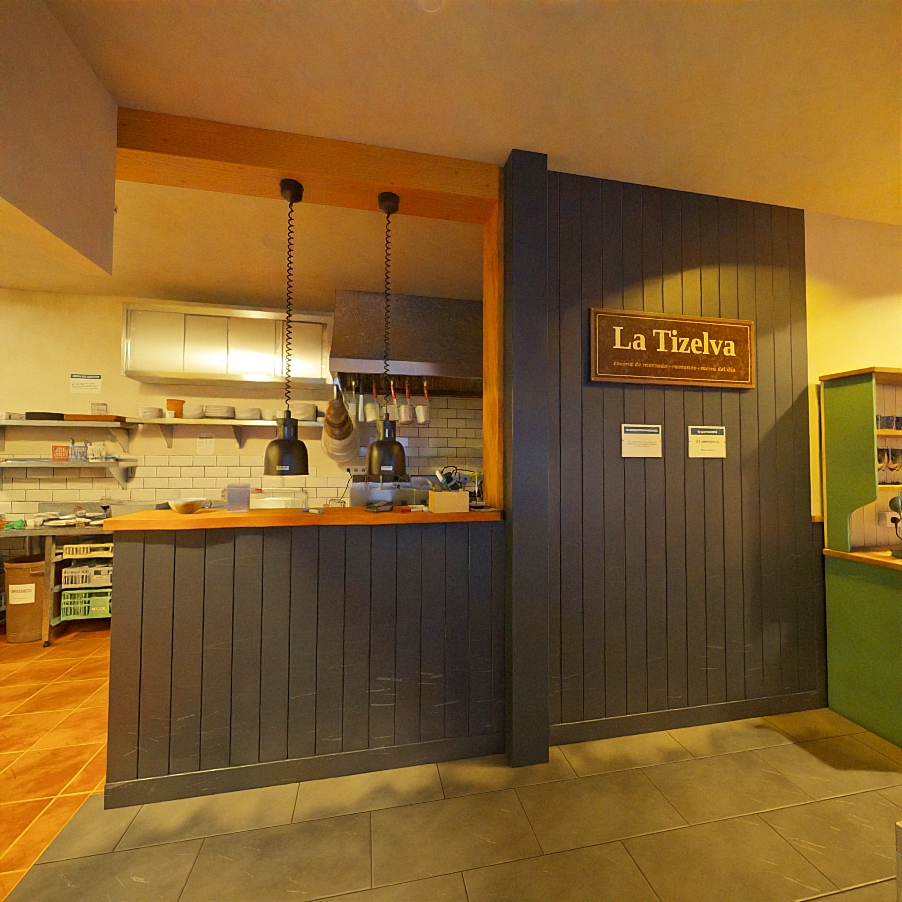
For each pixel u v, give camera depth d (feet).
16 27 4.038
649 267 7.197
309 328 12.294
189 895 4.294
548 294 6.803
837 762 6.241
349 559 6.045
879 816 5.296
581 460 6.837
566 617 6.685
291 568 5.891
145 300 12.522
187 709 5.566
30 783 5.757
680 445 7.206
